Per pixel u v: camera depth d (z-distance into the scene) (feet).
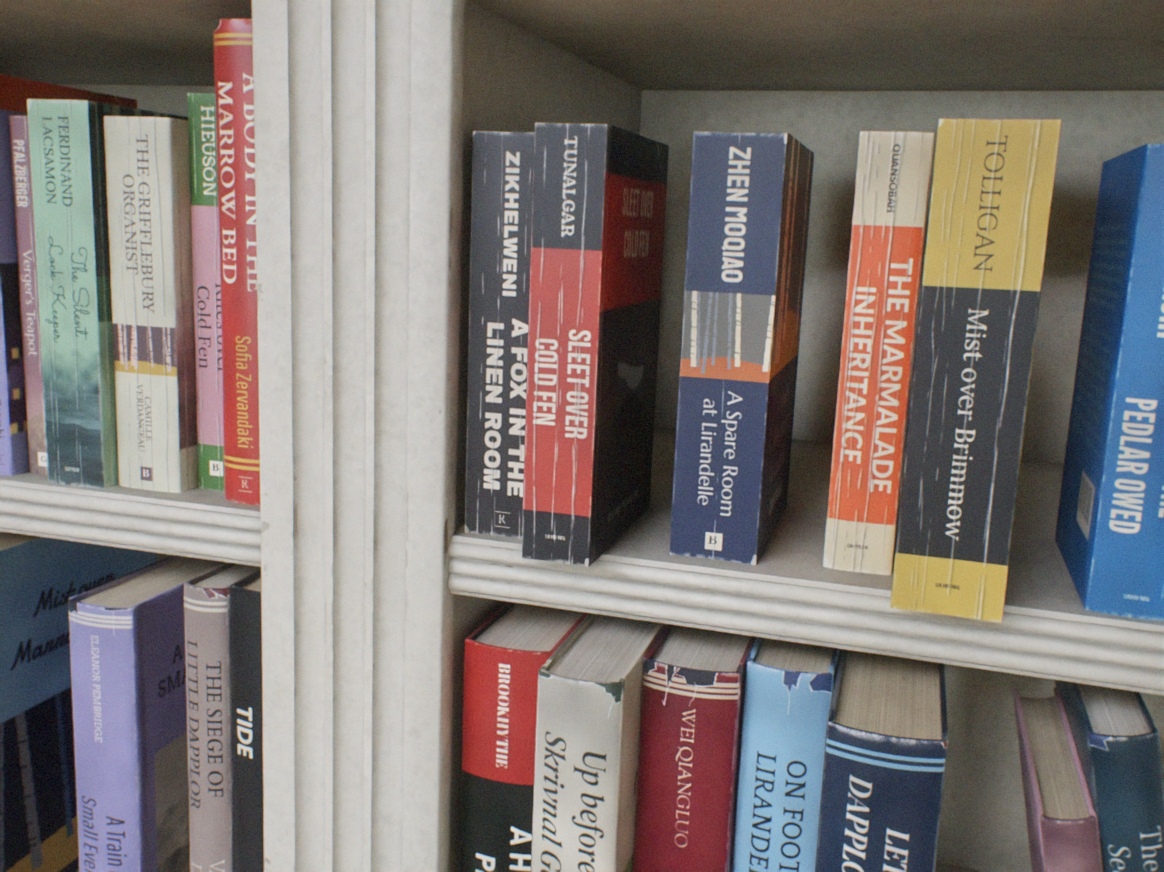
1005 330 1.316
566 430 1.504
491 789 1.721
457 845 1.812
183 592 2.104
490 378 1.618
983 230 1.304
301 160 1.594
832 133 2.392
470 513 1.660
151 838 2.087
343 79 1.554
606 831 1.594
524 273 1.576
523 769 1.702
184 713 2.144
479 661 1.695
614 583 1.577
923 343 1.343
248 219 1.690
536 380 1.502
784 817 1.654
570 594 1.599
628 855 1.697
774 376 1.564
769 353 1.509
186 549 1.774
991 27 1.600
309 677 1.741
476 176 1.568
